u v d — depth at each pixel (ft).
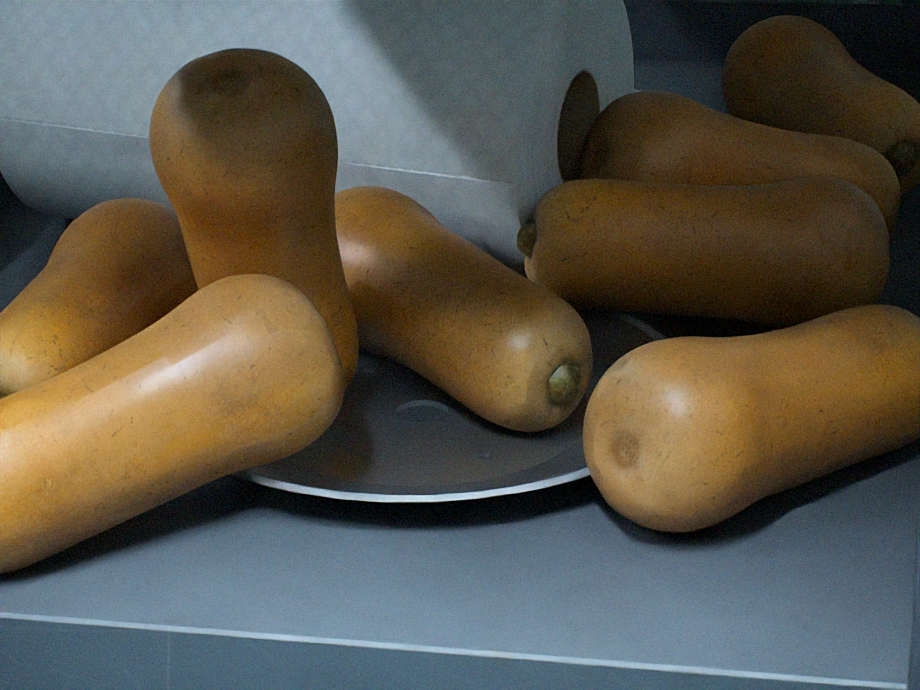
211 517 2.307
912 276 2.905
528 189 2.701
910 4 3.732
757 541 2.242
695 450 2.144
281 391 2.203
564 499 2.333
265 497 2.347
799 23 3.336
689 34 3.806
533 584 2.167
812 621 2.095
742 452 2.162
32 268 2.978
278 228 2.287
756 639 2.066
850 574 2.177
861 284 2.636
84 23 2.880
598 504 2.322
